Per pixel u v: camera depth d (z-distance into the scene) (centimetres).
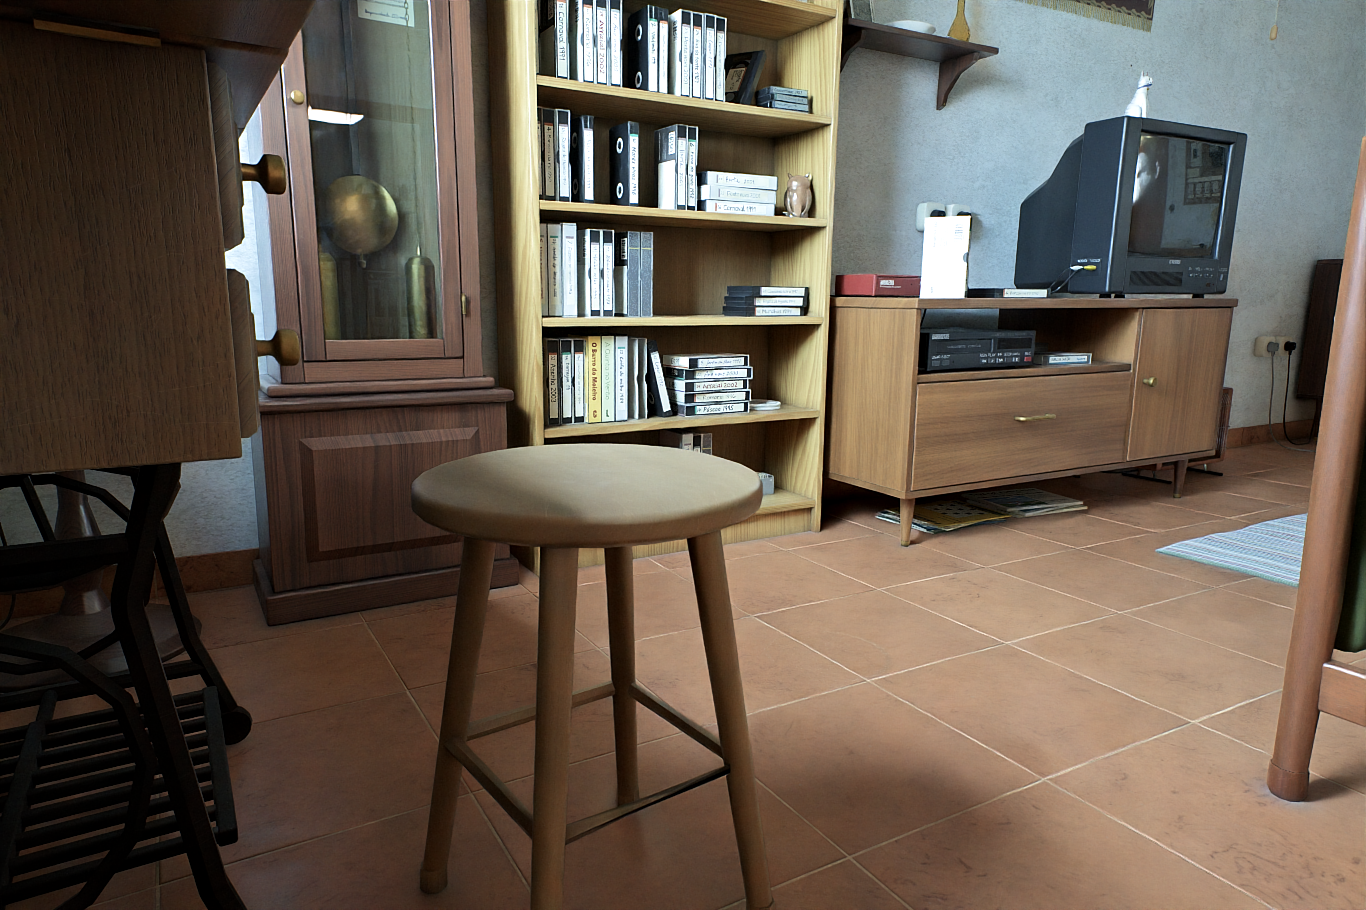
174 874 96.5
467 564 85.6
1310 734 111.3
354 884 94.6
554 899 73.3
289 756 120.0
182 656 152.2
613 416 202.4
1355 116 381.8
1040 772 118.0
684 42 198.0
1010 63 277.2
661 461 88.2
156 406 48.7
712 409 216.3
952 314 282.4
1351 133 382.6
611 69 189.6
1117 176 235.0
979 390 218.5
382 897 92.6
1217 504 272.1
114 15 42.9
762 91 215.6
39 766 93.5
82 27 43.6
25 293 45.1
